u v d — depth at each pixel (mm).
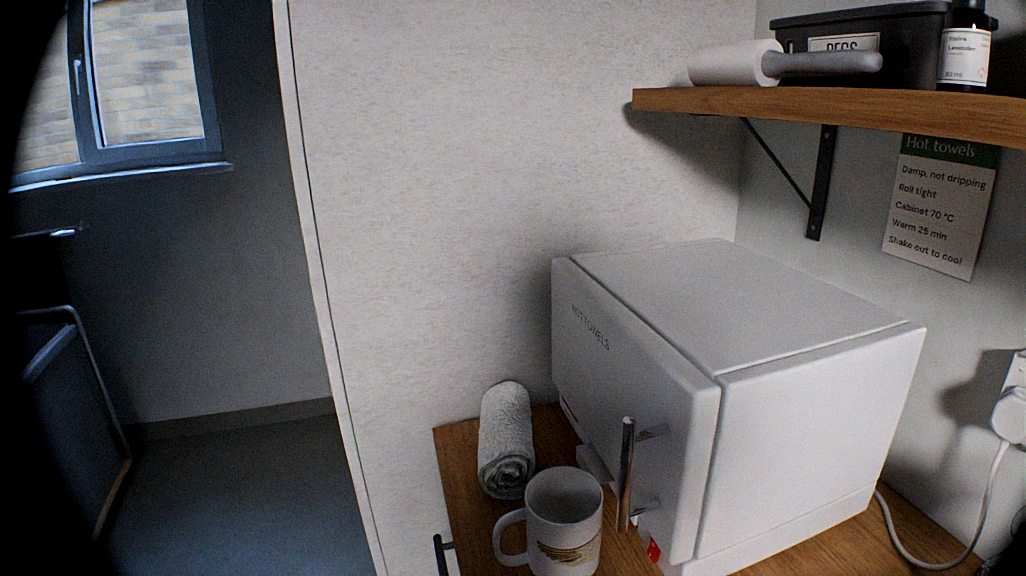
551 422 737
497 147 657
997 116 232
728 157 790
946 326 502
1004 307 437
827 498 485
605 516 564
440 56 597
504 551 517
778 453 422
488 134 647
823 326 462
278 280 1889
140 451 1801
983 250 455
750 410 388
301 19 531
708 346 430
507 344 758
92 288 1641
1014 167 413
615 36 664
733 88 442
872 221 585
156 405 1855
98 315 1675
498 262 709
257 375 1972
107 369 1741
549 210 711
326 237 617
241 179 1731
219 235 1761
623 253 685
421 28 579
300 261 1897
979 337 465
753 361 404
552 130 675
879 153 564
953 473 496
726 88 451
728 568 461
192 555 1360
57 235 1438
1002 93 413
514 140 661
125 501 1527
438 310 701
